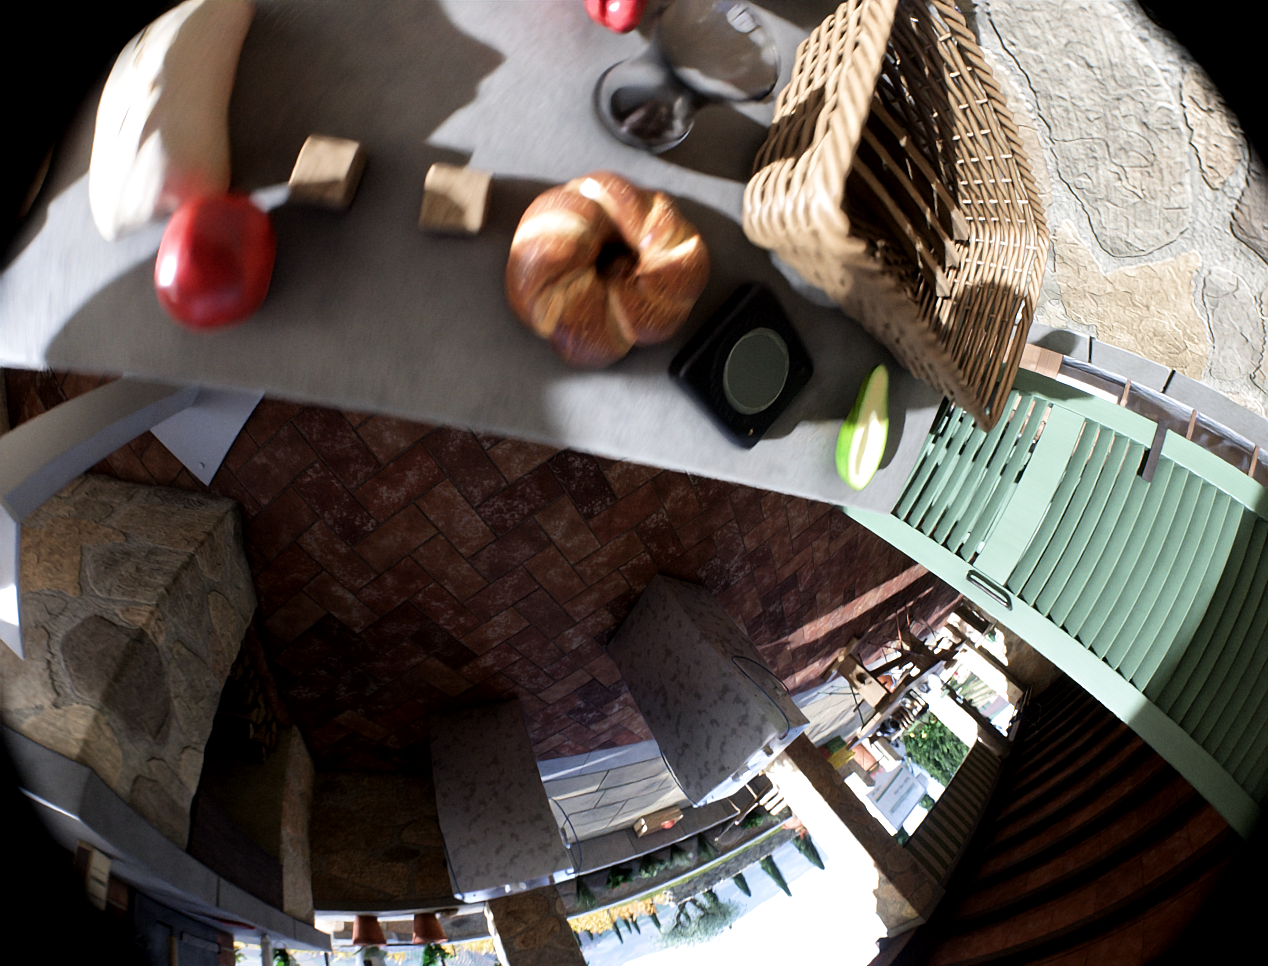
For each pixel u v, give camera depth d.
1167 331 0.268
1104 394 1.140
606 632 1.674
